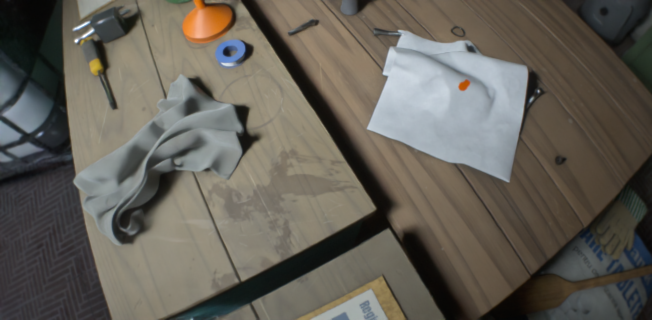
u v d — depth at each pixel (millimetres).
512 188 484
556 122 526
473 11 649
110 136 513
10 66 970
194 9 570
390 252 403
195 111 499
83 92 560
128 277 416
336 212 439
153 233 441
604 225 720
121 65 578
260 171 470
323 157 473
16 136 1162
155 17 627
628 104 532
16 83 1008
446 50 582
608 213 742
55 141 1299
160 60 573
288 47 626
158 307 398
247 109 514
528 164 498
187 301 401
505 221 464
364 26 638
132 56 585
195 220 446
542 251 439
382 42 618
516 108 520
